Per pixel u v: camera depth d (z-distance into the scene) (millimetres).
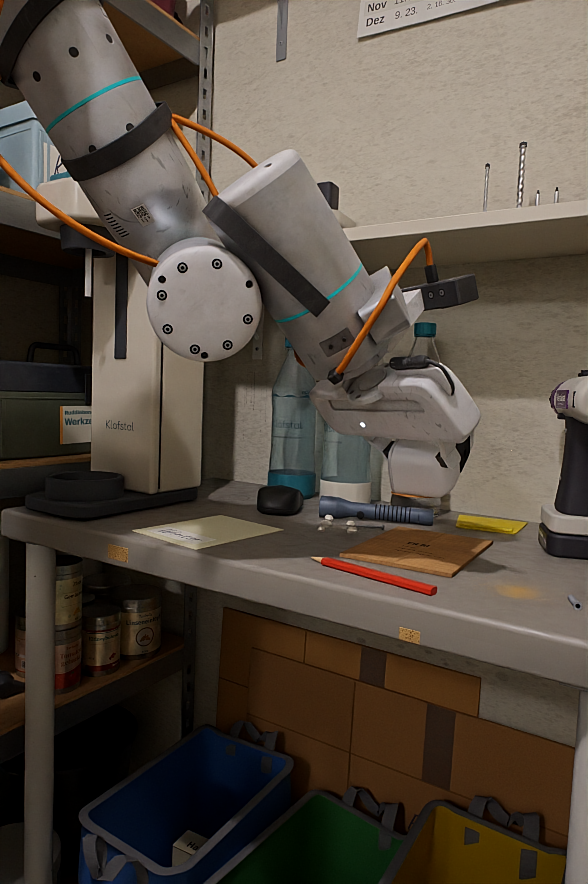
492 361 953
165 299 522
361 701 1078
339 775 1099
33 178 923
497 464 956
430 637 536
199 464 986
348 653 1101
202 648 1297
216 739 1176
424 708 1017
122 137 551
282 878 1003
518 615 523
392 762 1046
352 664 1096
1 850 1068
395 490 687
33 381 957
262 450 1193
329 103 1084
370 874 1009
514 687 957
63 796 1167
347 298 549
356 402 621
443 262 966
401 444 671
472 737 975
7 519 860
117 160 560
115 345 922
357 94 1054
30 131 920
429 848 931
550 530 731
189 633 1288
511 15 917
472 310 966
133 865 844
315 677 1127
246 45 1172
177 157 595
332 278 540
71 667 1039
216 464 1255
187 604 1250
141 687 1161
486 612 527
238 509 935
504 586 602
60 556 1071
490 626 508
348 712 1091
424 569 636
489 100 939
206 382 1260
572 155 881
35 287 1374
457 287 606
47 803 905
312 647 1140
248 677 1217
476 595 571
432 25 981
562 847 904
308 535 783
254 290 536
